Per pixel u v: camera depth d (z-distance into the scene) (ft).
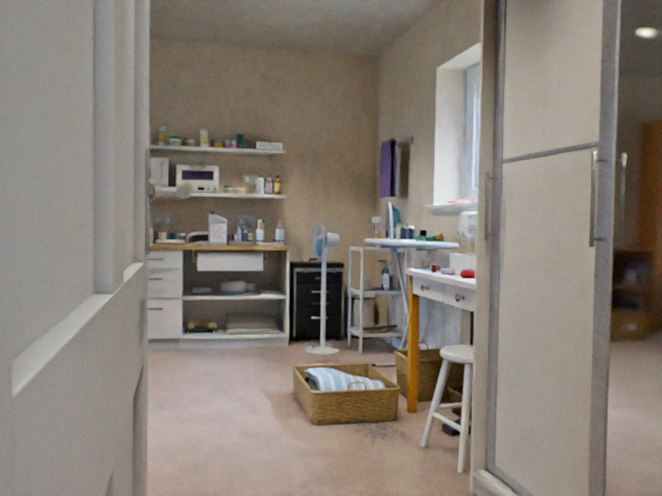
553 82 6.405
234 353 15.815
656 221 4.818
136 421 2.950
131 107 2.740
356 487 7.862
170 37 17.234
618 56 5.253
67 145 1.253
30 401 0.769
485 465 7.747
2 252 0.642
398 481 8.066
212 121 17.829
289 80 18.264
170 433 9.764
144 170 2.917
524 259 6.929
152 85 17.436
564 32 6.224
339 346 16.927
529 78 6.852
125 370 2.026
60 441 0.958
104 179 1.649
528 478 6.820
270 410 11.043
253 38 17.211
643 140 4.960
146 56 2.992
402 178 16.633
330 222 18.693
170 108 17.564
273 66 18.147
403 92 16.600
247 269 16.404
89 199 1.547
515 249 7.118
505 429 7.313
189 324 16.866
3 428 0.650
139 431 2.954
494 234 7.503
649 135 4.896
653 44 4.861
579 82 5.982
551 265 6.419
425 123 15.067
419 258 15.394
